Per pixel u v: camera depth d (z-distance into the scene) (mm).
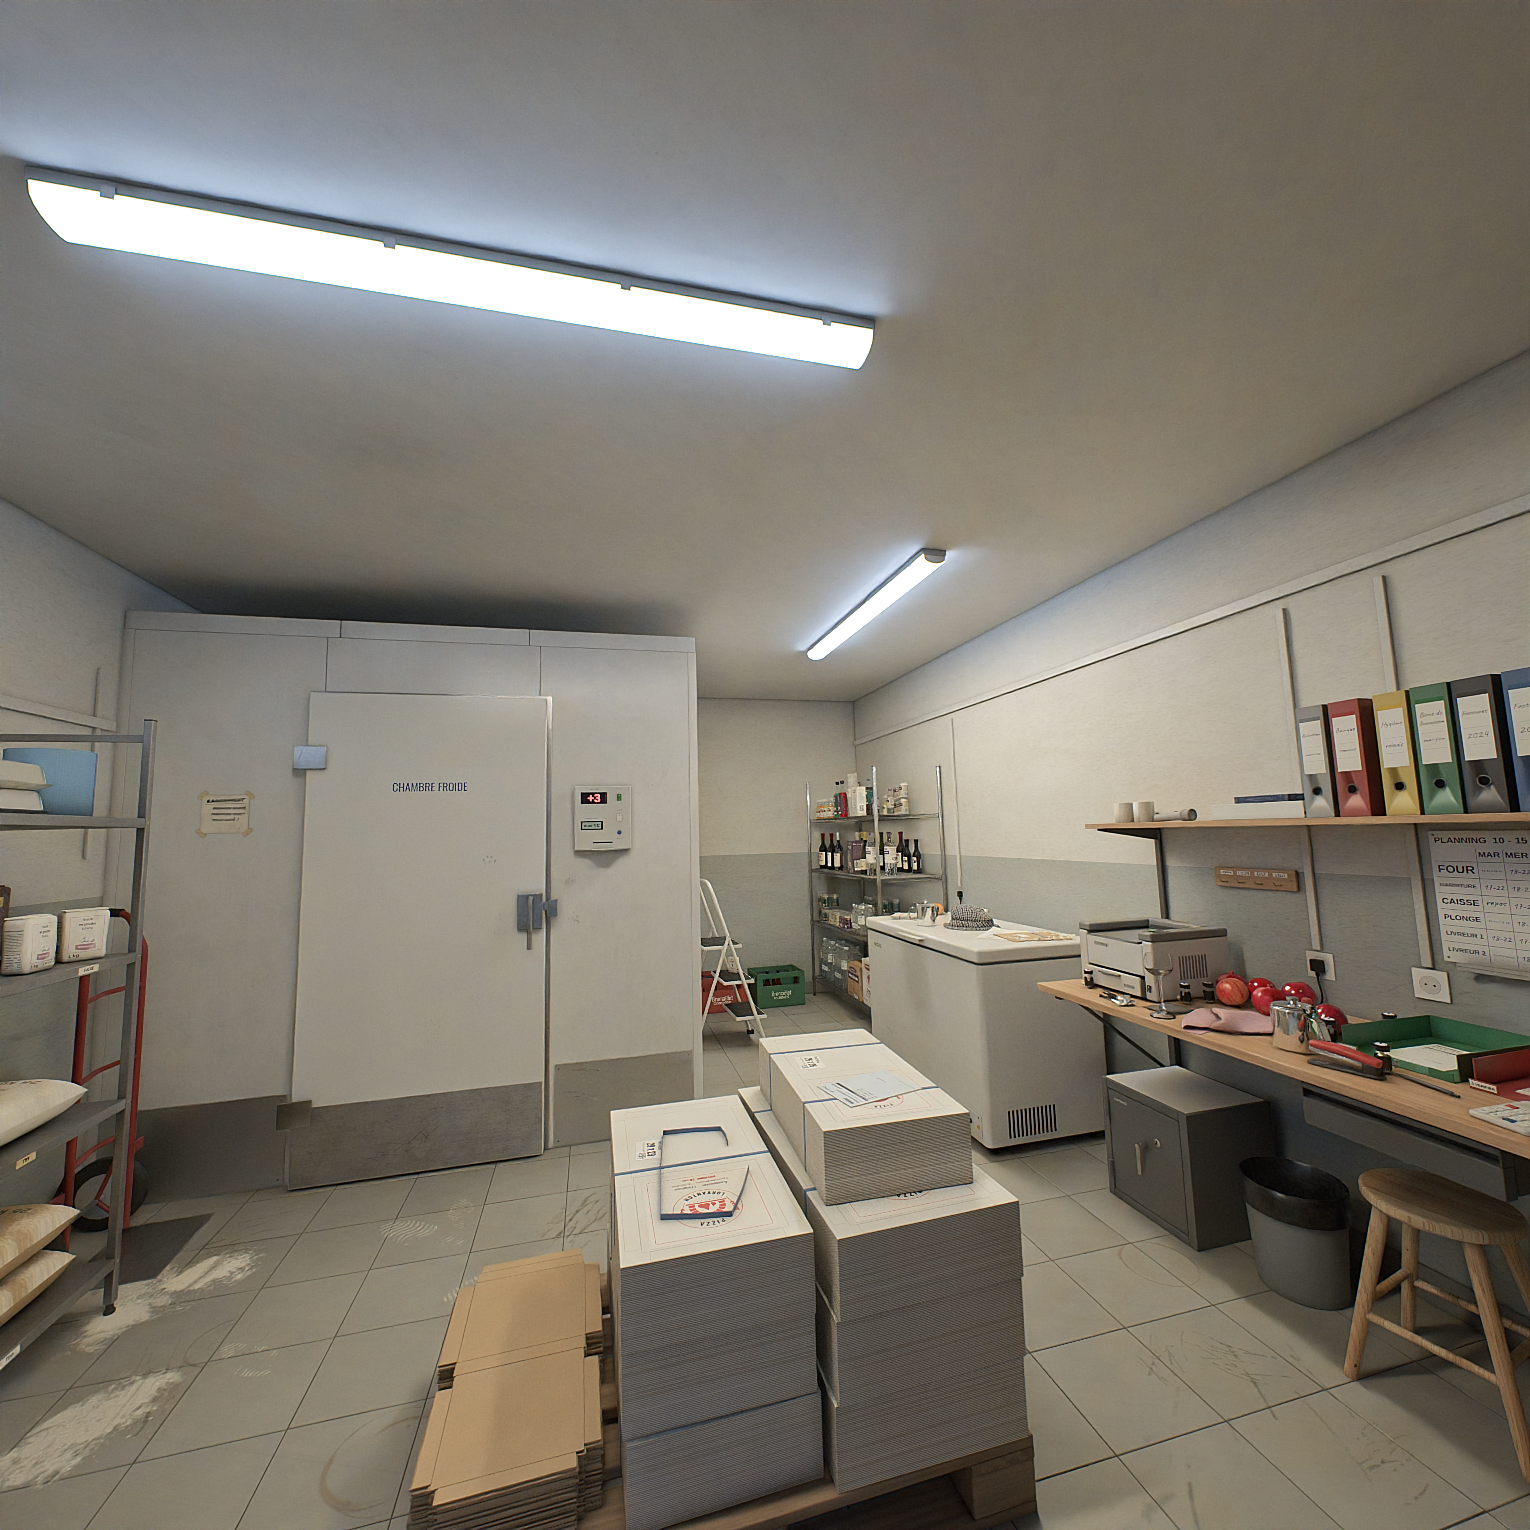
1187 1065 2663
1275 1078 2320
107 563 2682
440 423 1870
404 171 1165
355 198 1211
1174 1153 2224
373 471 2102
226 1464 1496
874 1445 1271
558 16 951
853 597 3360
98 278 1365
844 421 1911
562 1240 2294
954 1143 1467
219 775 2805
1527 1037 1665
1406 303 1527
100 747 2644
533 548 2692
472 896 2935
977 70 1033
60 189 1147
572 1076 3022
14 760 1863
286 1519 1370
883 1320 1296
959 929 3370
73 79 1012
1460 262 1418
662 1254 1249
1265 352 1675
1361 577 2060
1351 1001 2087
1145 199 1255
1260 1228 1978
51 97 1035
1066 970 2932
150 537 2507
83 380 1660
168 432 1877
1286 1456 1447
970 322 1549
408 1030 2816
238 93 1037
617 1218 1371
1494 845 1747
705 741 5690
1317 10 968
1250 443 2080
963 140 1138
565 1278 1703
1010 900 3793
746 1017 4208
